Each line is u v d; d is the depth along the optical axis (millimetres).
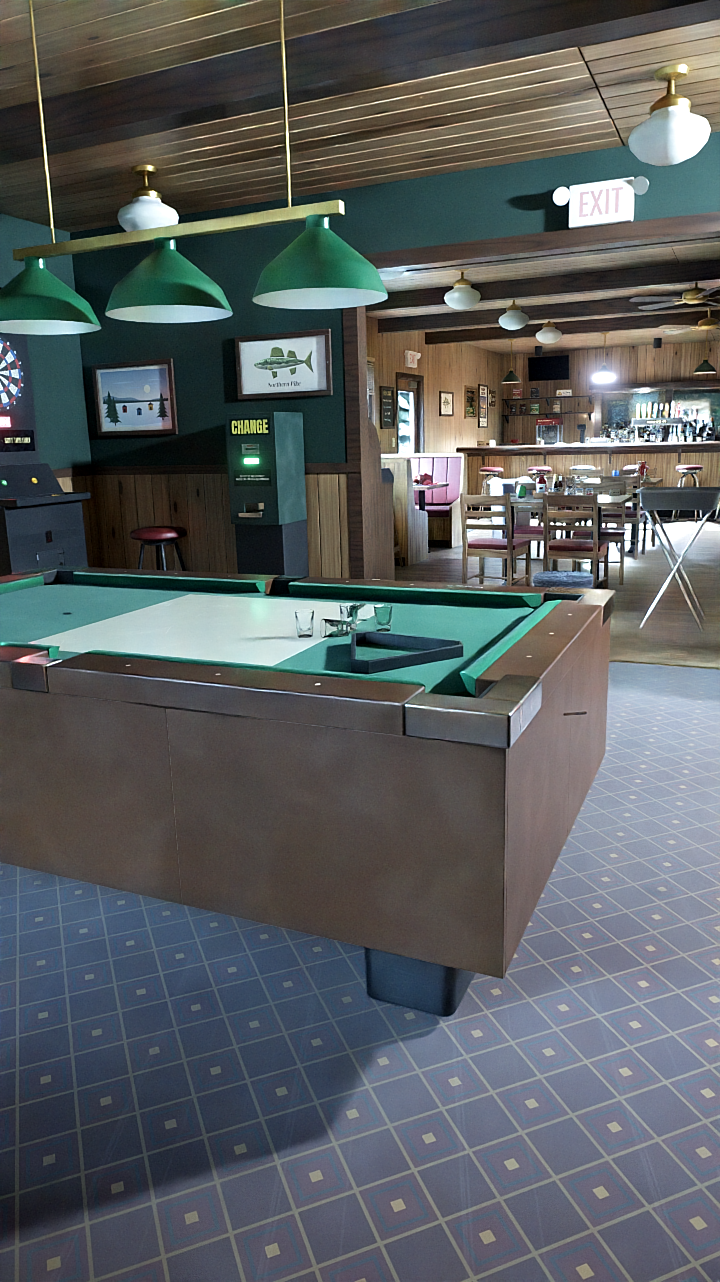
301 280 2105
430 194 4793
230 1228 1464
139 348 5779
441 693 1863
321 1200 1513
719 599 6680
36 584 3419
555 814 2131
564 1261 1388
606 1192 1512
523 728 1687
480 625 2511
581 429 15337
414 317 10364
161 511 5992
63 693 2031
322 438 5377
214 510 5813
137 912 2463
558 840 2194
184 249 5484
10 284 2552
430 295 8441
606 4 2660
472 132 4103
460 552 9740
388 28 2937
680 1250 1401
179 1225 1472
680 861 2663
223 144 4172
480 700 1668
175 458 5850
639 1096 1729
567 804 2281
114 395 5933
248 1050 1893
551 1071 1804
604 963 2165
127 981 2148
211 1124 1690
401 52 2937
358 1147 1625
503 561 7789
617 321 11022
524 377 15769
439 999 1923
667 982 2083
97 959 2243
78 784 2089
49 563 5135
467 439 14189
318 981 2127
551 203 4550
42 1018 2017
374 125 3969
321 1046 1899
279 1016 2002
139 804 2022
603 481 8771
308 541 5573
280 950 2260
